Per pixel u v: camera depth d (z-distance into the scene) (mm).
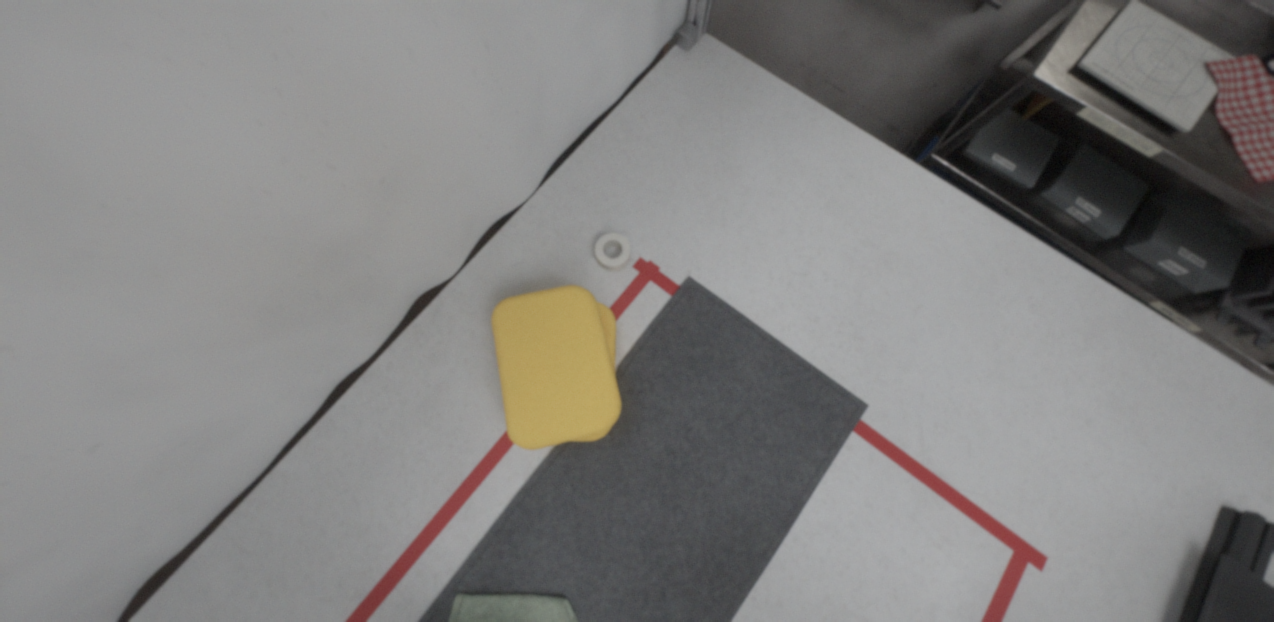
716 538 473
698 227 577
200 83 225
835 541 477
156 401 326
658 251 567
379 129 339
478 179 483
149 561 438
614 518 477
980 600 463
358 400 513
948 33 1053
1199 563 474
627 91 1057
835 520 482
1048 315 548
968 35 1028
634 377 519
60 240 219
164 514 407
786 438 501
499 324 448
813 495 489
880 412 514
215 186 271
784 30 1342
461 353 529
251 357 374
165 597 457
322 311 410
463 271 557
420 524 478
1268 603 433
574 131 594
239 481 467
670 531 474
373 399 513
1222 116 681
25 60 179
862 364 530
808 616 457
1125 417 515
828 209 586
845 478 494
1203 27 730
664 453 496
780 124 621
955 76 1117
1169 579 470
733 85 639
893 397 519
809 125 621
